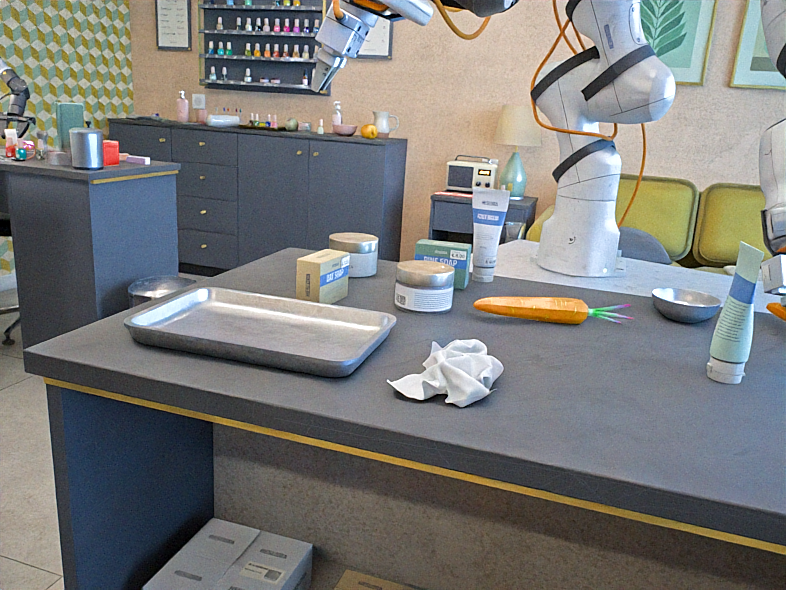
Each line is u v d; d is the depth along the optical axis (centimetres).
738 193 294.4
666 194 302.0
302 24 364.3
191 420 87.3
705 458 51.2
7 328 275.0
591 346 74.3
